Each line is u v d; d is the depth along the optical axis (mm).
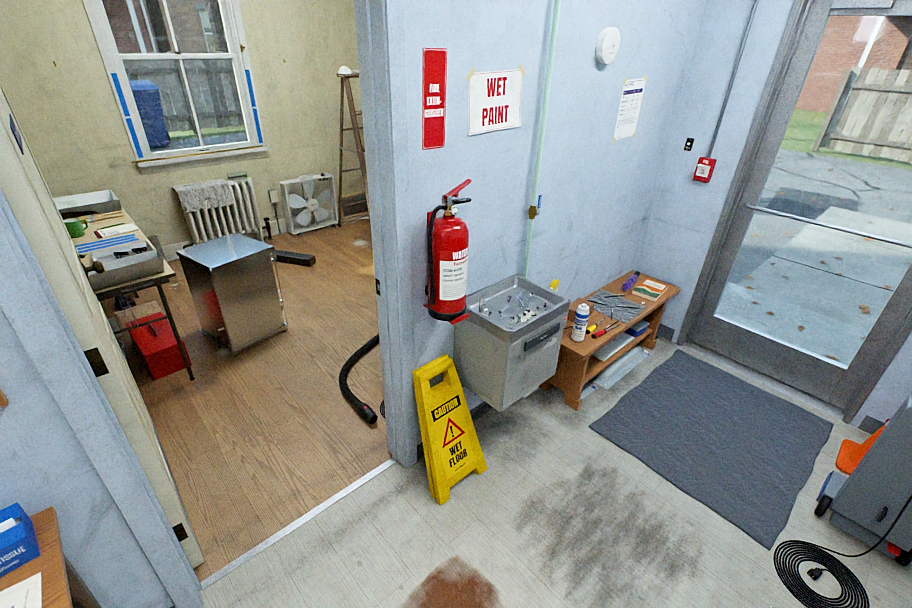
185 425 2392
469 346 1971
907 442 1647
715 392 2718
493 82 1597
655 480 2173
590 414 2540
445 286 1640
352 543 1868
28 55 2977
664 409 2581
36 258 1061
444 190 1647
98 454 1175
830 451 2356
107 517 1274
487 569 1792
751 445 2369
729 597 1726
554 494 2092
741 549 1890
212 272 2548
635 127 2392
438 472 1992
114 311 3314
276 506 2003
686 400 2651
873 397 2406
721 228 2676
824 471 2245
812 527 1984
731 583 1770
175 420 2420
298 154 4458
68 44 3082
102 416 1154
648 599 1712
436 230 1554
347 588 1717
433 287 1645
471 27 1444
